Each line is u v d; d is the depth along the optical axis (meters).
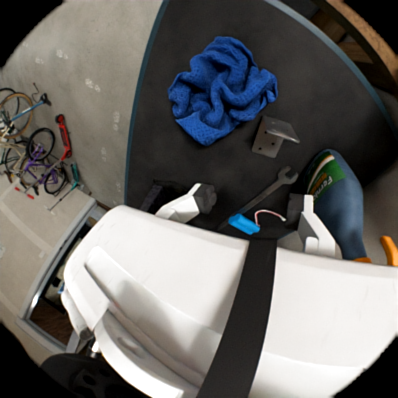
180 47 0.148
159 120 0.232
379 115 0.124
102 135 1.443
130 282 0.064
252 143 0.224
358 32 0.078
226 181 0.291
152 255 0.071
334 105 0.146
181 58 0.158
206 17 0.115
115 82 1.005
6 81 0.915
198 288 0.053
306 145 0.199
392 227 0.146
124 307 0.054
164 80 0.184
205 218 0.393
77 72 0.946
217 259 0.060
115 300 0.057
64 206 2.203
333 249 0.053
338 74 0.118
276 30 0.109
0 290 0.884
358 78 0.109
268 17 0.101
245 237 0.413
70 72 0.944
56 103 1.218
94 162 1.799
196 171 0.291
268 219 0.337
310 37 0.102
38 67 0.863
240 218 0.326
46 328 1.508
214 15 0.112
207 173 0.288
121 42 0.759
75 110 1.261
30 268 1.410
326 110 0.155
